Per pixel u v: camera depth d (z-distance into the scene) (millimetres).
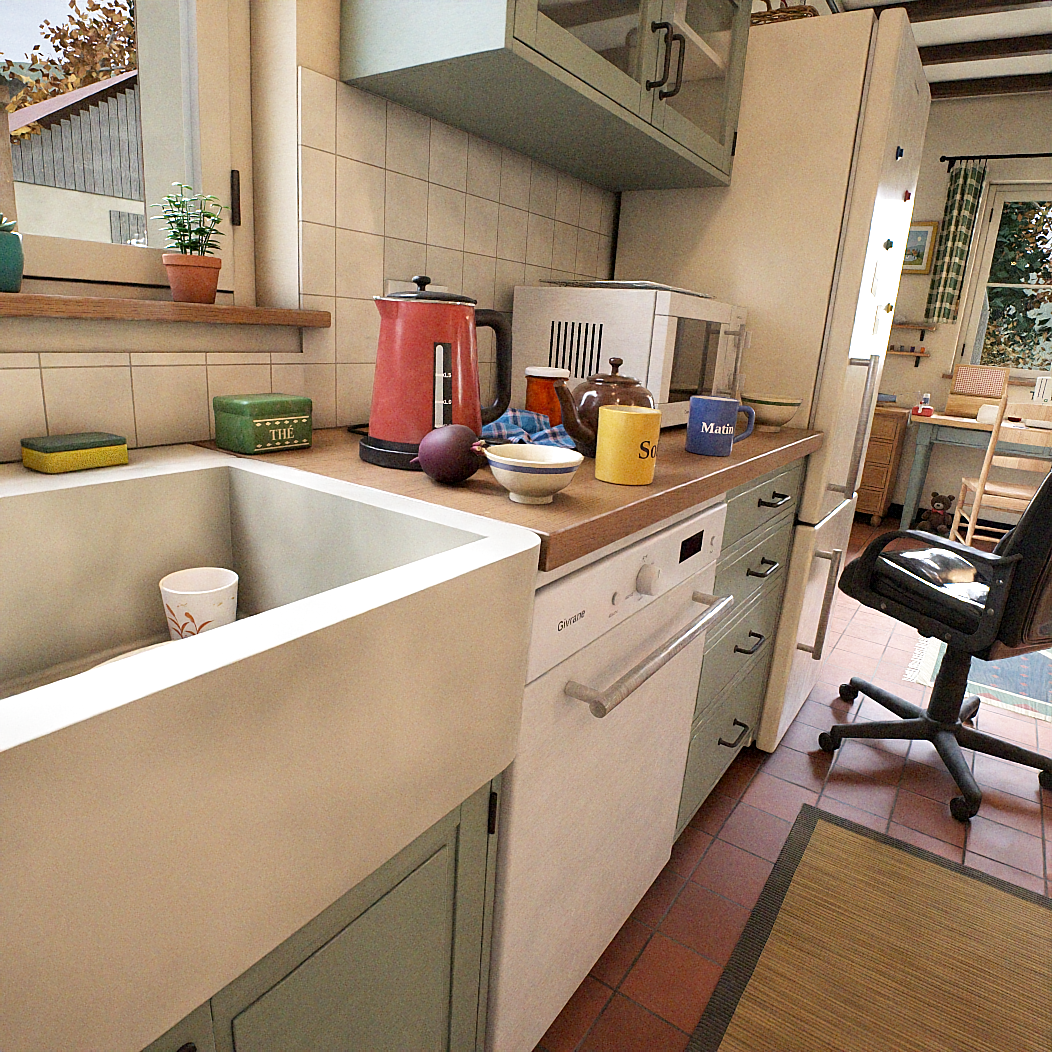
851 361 1588
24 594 690
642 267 1793
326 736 454
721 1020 1139
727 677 1471
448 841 698
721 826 1621
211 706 374
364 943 610
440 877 693
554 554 671
